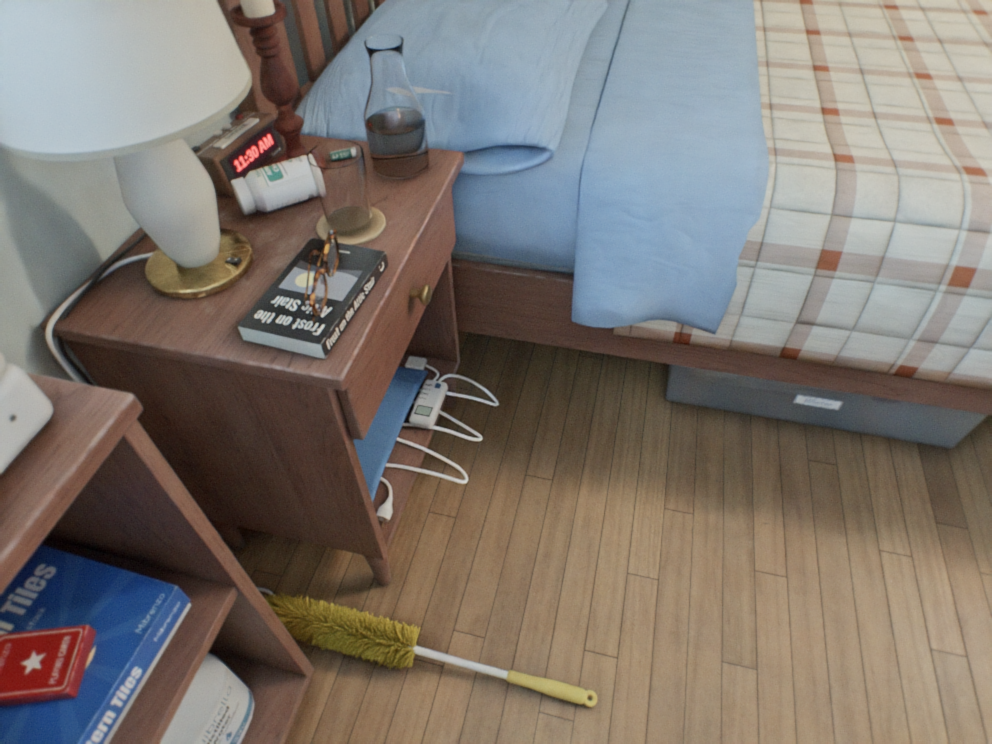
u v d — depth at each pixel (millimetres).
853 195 973
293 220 907
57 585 711
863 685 1048
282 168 891
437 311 1261
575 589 1171
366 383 816
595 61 1357
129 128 582
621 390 1486
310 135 1121
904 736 997
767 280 1040
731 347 1157
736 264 1037
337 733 1022
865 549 1207
